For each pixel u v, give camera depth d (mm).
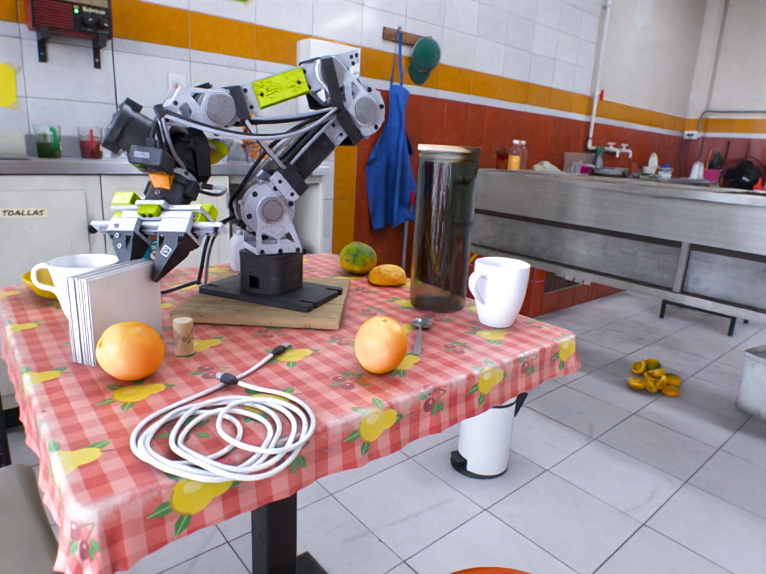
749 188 5098
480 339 760
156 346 560
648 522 1491
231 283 885
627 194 2068
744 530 1473
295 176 800
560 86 4000
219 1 2227
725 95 5488
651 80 4970
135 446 442
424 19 2982
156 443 456
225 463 437
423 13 2967
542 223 2424
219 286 863
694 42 5415
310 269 1123
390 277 1010
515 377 707
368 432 541
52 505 438
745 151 5408
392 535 1391
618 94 4618
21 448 1665
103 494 387
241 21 2309
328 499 1519
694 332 3230
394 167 3025
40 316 749
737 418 2142
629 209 2069
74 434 462
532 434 1940
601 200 2154
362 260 1074
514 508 1524
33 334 681
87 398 526
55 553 714
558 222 2360
